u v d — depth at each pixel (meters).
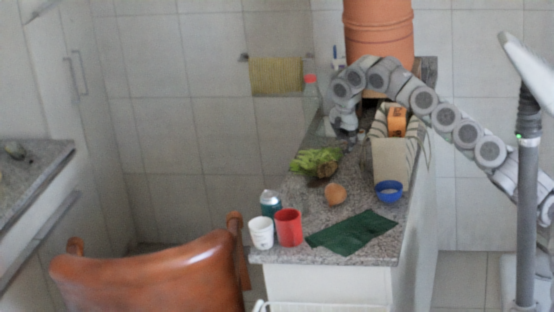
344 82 2.481
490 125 3.930
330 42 3.763
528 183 2.226
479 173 4.051
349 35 3.039
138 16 3.728
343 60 3.172
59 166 3.212
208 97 3.914
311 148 3.173
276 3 3.683
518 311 2.425
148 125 3.995
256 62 3.766
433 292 3.970
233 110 3.941
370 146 3.182
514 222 4.173
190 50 3.802
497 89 3.843
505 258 2.666
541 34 3.710
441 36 3.733
